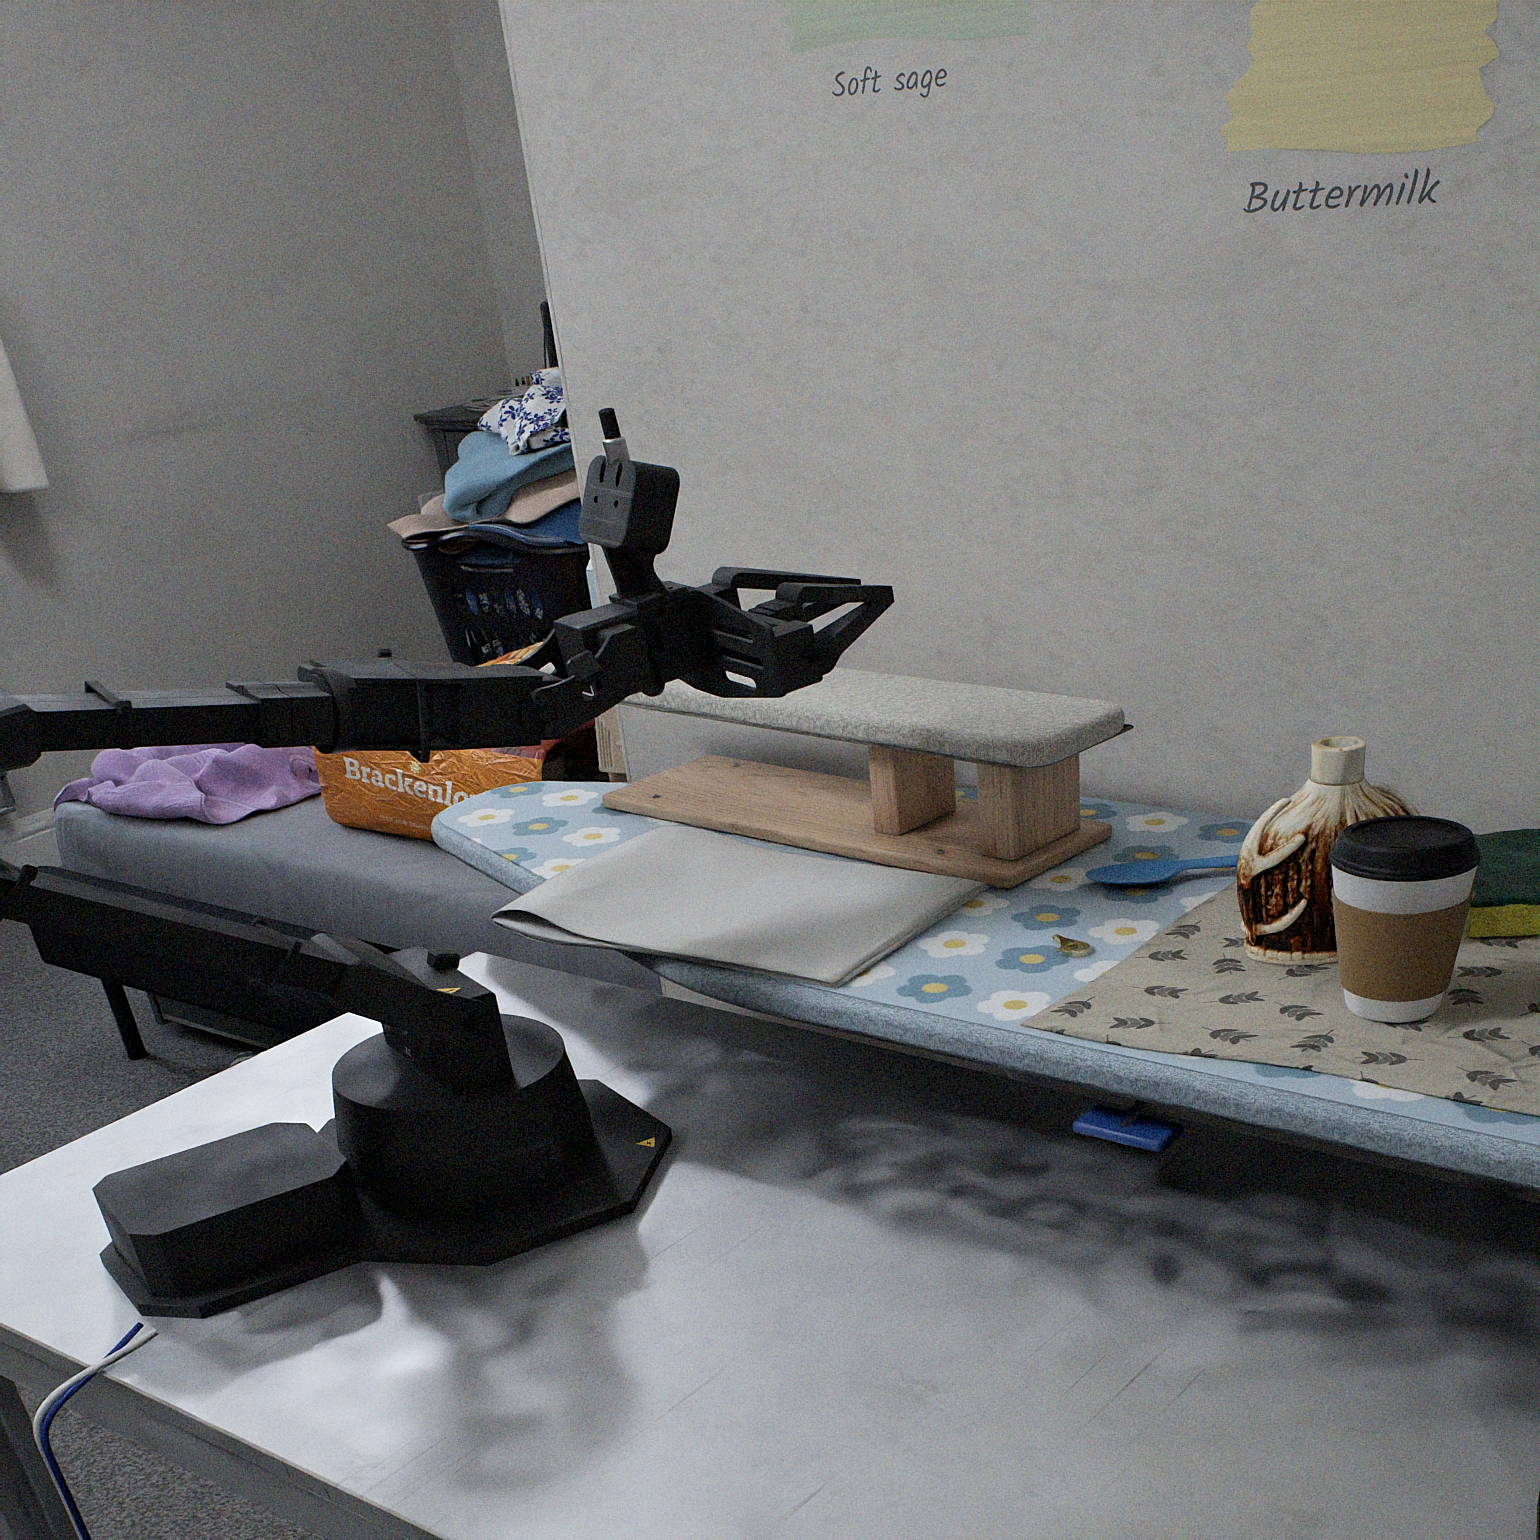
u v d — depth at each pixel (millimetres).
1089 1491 793
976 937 1090
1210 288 1112
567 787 1400
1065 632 1286
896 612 1358
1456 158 1004
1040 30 1093
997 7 1099
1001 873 1143
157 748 2780
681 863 1213
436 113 4014
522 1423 866
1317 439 1121
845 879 1176
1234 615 1209
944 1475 809
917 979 1045
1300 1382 846
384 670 928
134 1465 2040
